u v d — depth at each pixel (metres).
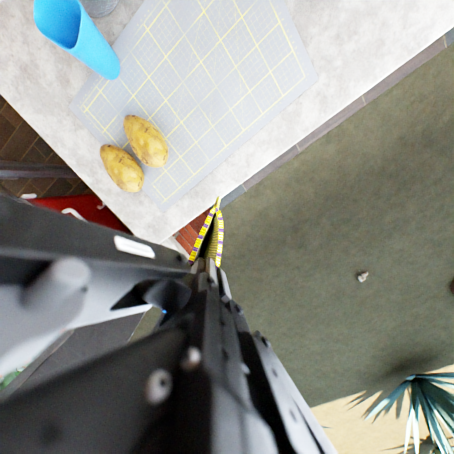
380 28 0.274
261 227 1.354
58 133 0.348
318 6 0.267
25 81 0.317
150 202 0.395
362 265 1.451
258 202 1.280
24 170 0.571
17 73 0.313
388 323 1.687
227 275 1.539
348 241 1.373
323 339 1.804
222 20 0.275
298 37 0.279
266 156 0.350
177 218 0.408
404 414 2.285
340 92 0.307
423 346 1.790
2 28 0.290
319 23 0.274
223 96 0.312
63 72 0.310
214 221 0.136
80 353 0.246
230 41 0.284
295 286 1.558
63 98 0.325
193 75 0.302
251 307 1.672
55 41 0.229
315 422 0.053
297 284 1.549
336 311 1.653
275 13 0.269
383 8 0.266
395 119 1.056
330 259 1.441
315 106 0.316
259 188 1.241
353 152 1.132
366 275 1.447
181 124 0.331
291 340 1.826
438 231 1.315
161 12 0.274
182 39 0.285
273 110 0.318
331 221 1.316
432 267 1.435
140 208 0.402
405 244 1.366
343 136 1.100
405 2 0.262
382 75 0.296
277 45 0.283
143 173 0.368
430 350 1.809
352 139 1.104
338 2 0.265
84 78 0.312
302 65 0.292
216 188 0.378
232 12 0.271
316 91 0.307
